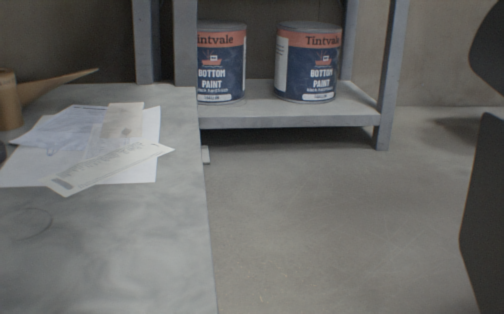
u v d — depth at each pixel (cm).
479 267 42.2
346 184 97.3
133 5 91.4
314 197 91.6
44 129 72.2
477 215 41.6
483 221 40.3
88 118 77.2
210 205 87.4
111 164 61.0
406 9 100.3
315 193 93.2
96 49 128.3
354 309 62.1
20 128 72.8
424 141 122.2
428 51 143.9
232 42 107.4
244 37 110.9
